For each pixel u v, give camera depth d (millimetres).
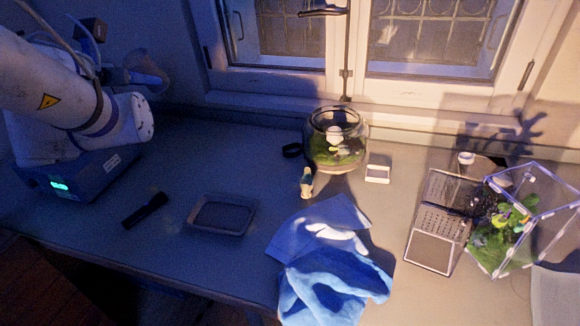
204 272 705
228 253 739
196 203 839
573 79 769
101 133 532
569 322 561
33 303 809
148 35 1073
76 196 867
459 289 633
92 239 800
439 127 963
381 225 770
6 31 320
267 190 893
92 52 681
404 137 1006
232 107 1167
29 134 544
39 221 862
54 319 869
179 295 1316
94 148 589
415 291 637
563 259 666
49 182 860
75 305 928
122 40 1122
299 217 782
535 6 718
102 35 679
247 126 1158
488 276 649
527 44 771
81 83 442
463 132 950
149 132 608
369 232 757
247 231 784
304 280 608
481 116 928
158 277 704
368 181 892
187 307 1333
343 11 815
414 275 664
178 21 1003
